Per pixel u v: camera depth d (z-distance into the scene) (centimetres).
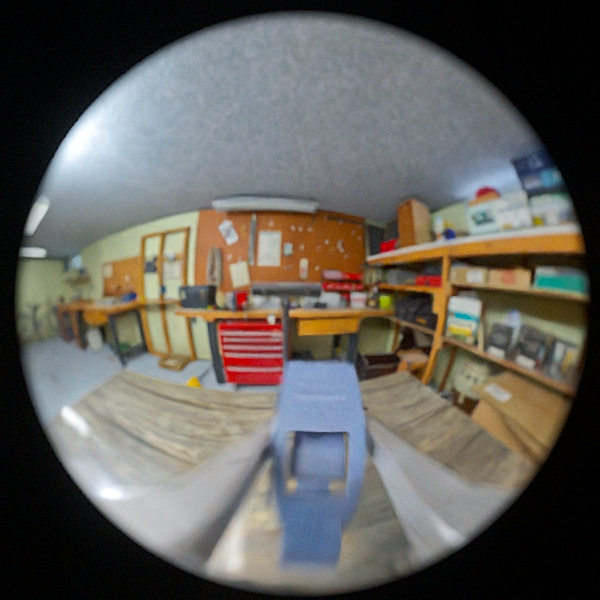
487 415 21.5
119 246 121.4
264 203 133.4
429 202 104.9
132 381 27.5
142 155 35.4
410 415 27.5
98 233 84.9
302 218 171.2
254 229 162.2
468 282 60.5
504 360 31.7
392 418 28.2
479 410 26.7
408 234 114.2
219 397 35.5
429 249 91.4
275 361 129.4
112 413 12.8
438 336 85.0
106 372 75.2
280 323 131.2
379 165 78.5
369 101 28.3
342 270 189.7
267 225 165.6
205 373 141.7
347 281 193.0
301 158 82.8
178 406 27.1
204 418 26.4
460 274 66.4
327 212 174.8
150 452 11.3
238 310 124.8
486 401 23.3
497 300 59.5
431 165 57.7
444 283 80.4
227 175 94.1
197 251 154.4
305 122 48.8
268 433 6.0
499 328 37.9
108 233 102.1
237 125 45.5
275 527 6.3
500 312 56.4
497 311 59.4
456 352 97.1
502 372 46.1
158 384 32.1
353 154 73.0
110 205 57.8
